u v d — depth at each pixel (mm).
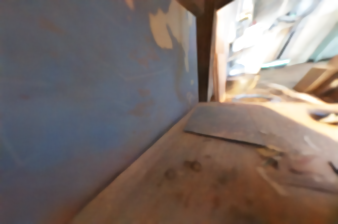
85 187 220
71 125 168
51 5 119
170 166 202
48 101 139
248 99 813
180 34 339
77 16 138
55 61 134
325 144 175
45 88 133
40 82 129
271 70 1954
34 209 160
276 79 1219
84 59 157
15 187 137
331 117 213
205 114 379
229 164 178
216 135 250
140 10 206
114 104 219
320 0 1220
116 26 180
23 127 128
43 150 149
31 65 120
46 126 144
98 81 181
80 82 161
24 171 140
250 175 154
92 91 178
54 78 137
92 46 160
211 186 152
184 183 164
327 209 107
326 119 216
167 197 151
